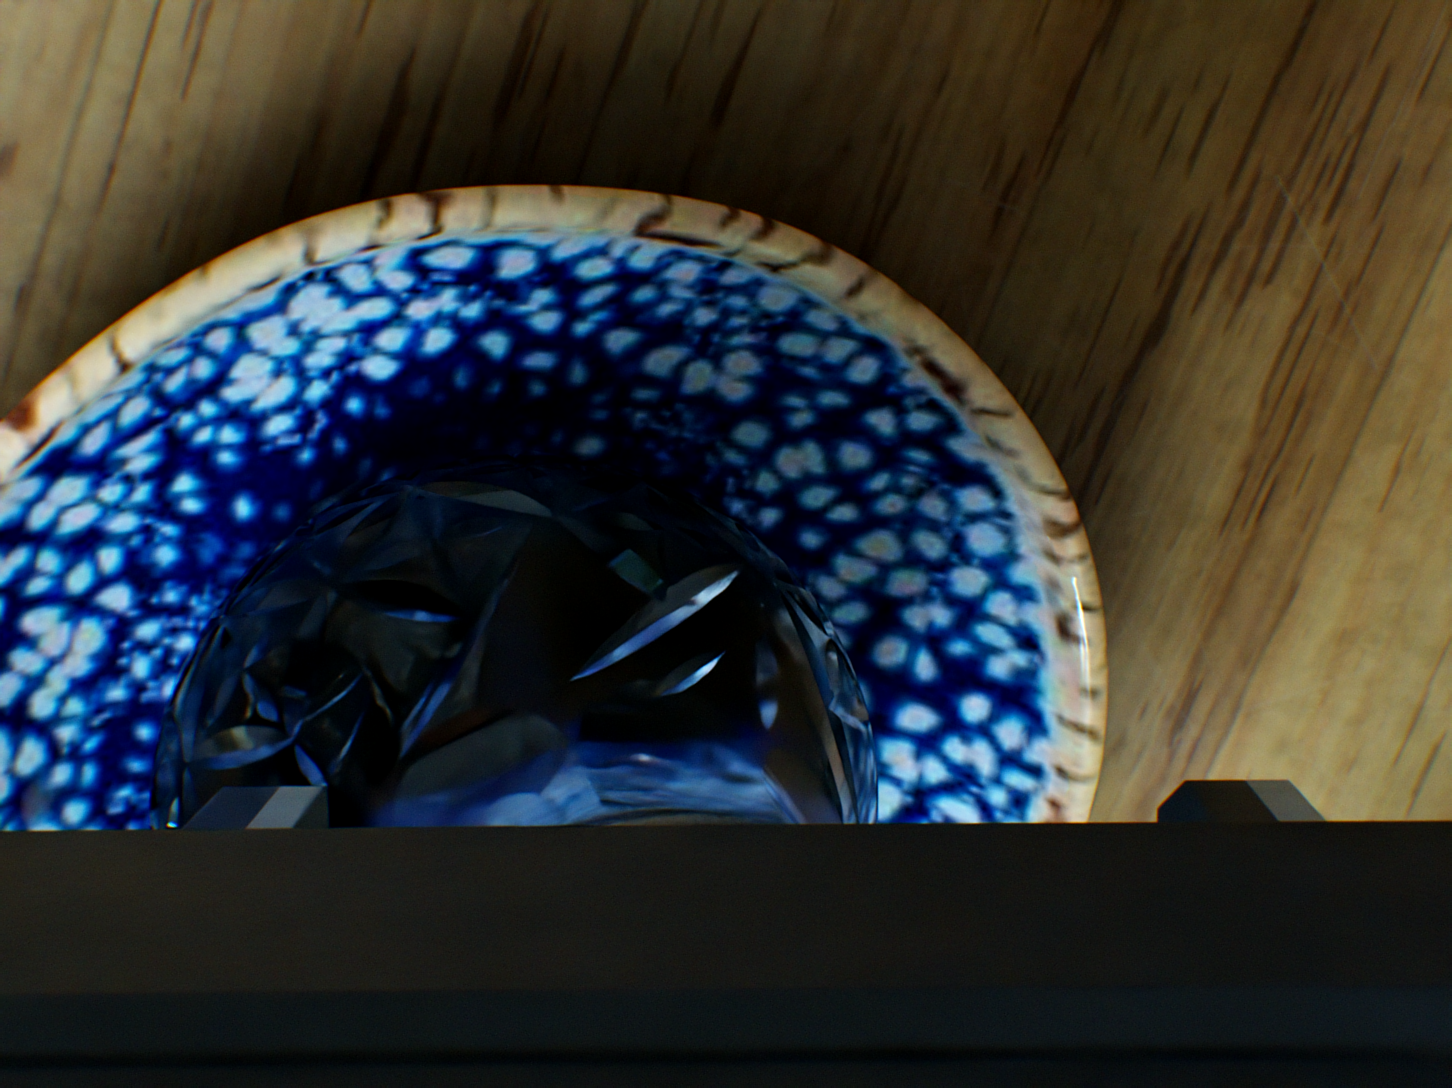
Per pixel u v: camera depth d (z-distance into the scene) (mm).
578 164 267
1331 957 132
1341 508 304
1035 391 289
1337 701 313
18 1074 128
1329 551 305
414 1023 129
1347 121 286
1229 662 308
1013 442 262
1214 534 301
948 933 135
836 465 273
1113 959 132
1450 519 308
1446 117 288
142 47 253
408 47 259
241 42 255
